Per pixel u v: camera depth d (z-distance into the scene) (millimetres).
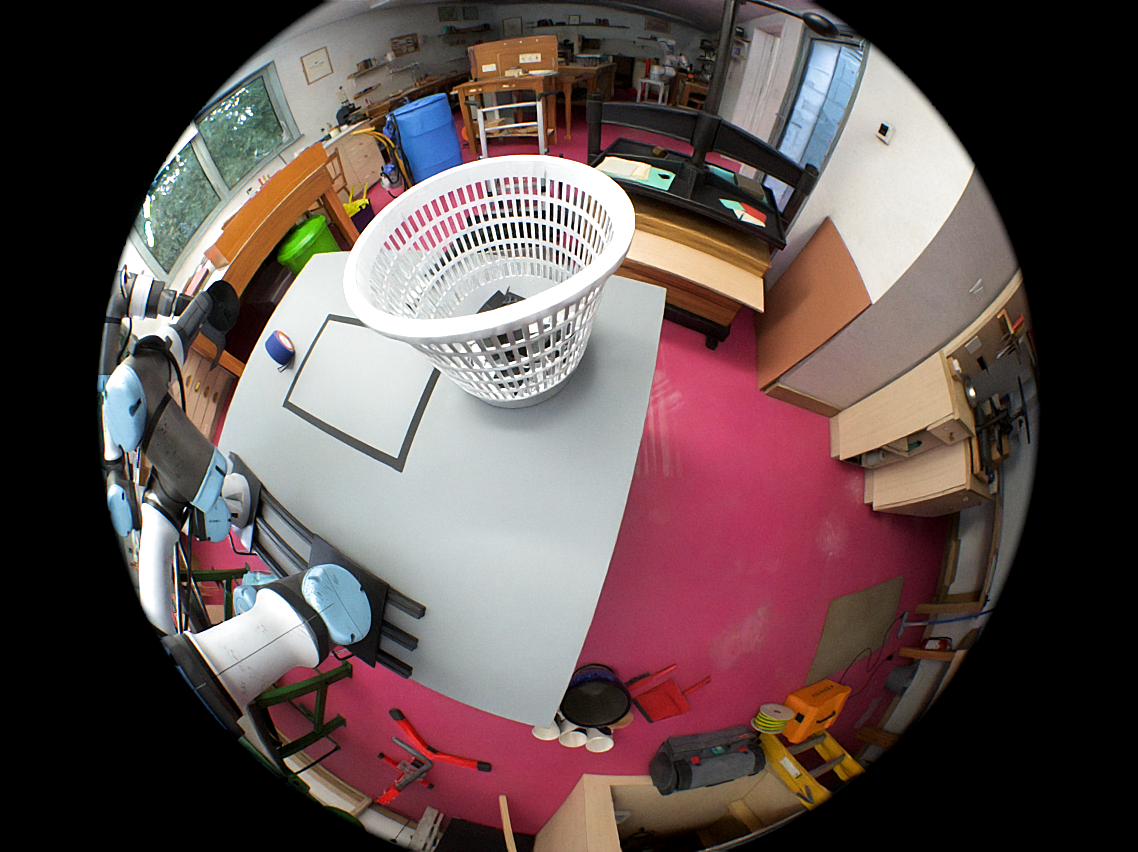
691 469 1181
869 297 582
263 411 458
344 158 1618
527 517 400
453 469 423
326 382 479
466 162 2213
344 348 506
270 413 456
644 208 990
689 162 849
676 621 952
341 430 444
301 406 461
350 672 767
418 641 322
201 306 118
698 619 948
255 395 474
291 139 1283
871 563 919
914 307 453
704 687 808
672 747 607
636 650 912
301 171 808
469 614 346
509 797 483
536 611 350
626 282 547
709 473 1172
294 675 656
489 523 396
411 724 693
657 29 2227
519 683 304
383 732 626
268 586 133
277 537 348
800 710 533
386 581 356
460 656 318
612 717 658
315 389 474
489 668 313
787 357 1087
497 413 454
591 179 270
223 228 600
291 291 597
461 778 536
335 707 632
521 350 449
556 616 348
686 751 555
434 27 1462
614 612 980
